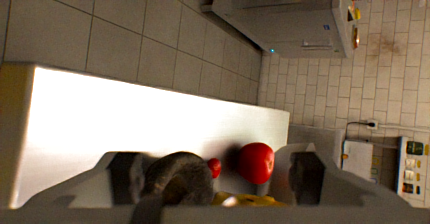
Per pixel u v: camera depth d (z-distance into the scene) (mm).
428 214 68
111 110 220
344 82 2549
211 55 2068
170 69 1669
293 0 1532
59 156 186
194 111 323
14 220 65
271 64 2913
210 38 2036
